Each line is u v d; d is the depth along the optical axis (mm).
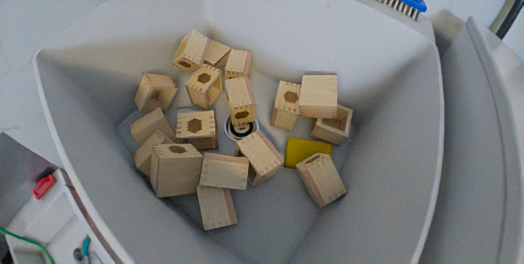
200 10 583
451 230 85
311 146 440
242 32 578
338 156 448
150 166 364
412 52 292
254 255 323
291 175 429
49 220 604
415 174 157
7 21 352
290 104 451
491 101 103
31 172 588
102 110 456
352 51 388
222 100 567
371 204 208
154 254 133
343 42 391
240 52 563
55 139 161
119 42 422
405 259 91
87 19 333
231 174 343
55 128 170
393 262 101
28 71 481
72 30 316
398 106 307
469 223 70
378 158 277
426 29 273
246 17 531
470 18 177
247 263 310
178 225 266
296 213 374
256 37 554
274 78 606
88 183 150
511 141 61
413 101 253
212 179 334
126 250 107
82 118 311
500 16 163
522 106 68
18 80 455
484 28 156
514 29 143
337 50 413
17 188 526
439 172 124
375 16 310
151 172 357
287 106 448
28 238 494
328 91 420
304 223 359
